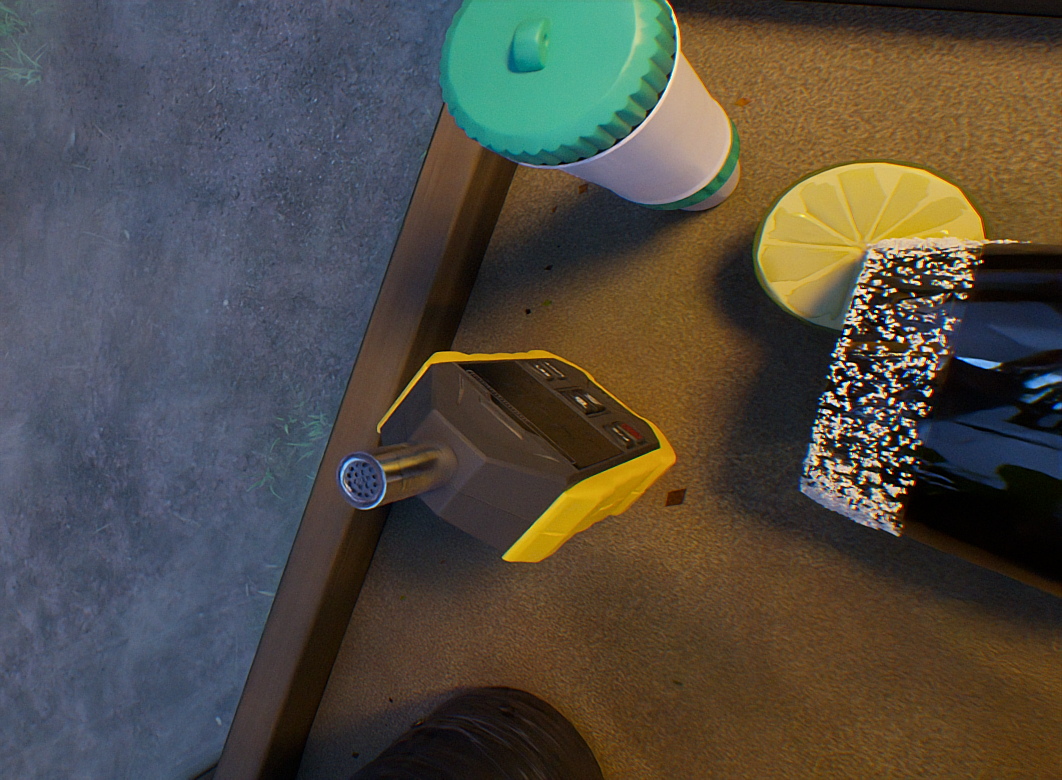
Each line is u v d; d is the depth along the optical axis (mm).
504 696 317
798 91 273
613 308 309
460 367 230
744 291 279
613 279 309
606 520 309
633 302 304
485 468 195
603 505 241
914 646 250
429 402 208
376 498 173
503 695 318
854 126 262
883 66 258
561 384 270
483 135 171
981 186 241
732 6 288
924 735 248
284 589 368
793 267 243
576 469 207
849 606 260
